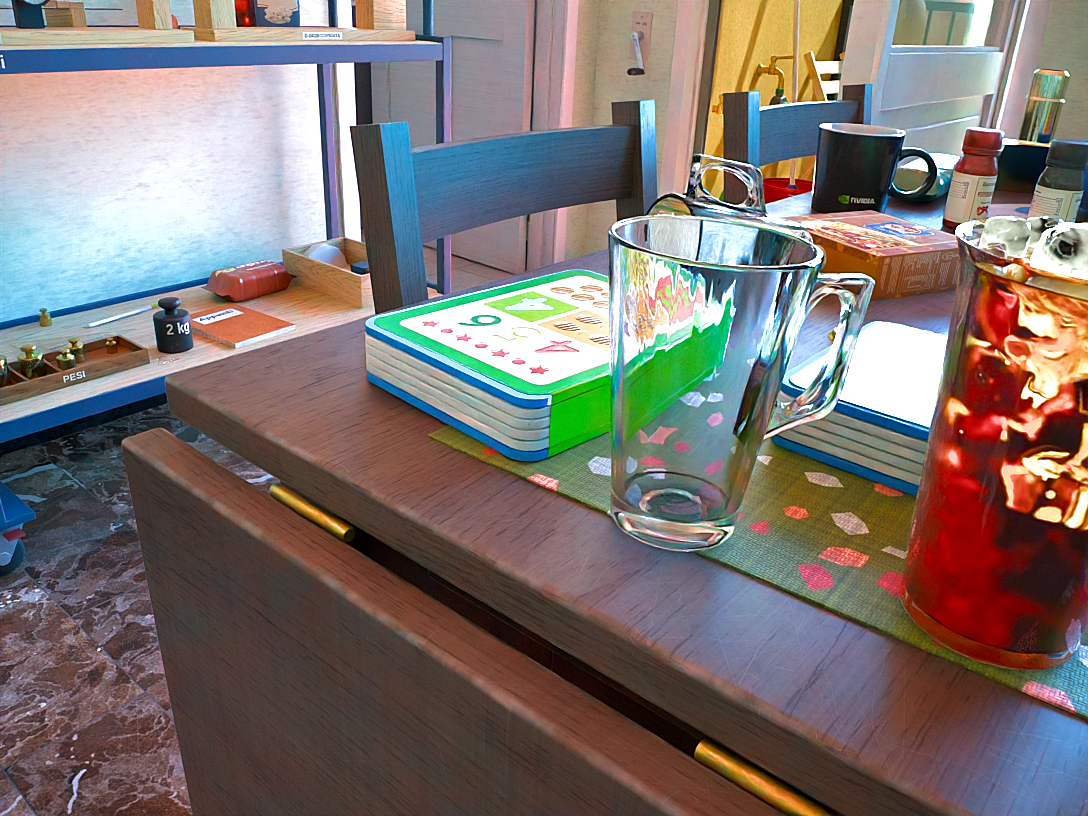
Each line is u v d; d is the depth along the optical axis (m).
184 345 1.678
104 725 1.213
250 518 0.417
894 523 0.382
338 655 0.390
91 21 1.760
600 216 3.227
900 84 1.631
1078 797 0.251
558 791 0.313
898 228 0.759
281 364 0.513
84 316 1.834
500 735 0.326
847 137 0.922
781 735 0.277
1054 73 1.114
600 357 0.450
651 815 0.283
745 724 0.285
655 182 0.944
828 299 0.682
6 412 1.415
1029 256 0.279
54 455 1.892
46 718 1.218
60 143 1.787
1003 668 0.299
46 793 1.104
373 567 0.387
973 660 0.302
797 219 0.770
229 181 2.110
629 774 0.290
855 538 0.370
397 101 3.467
